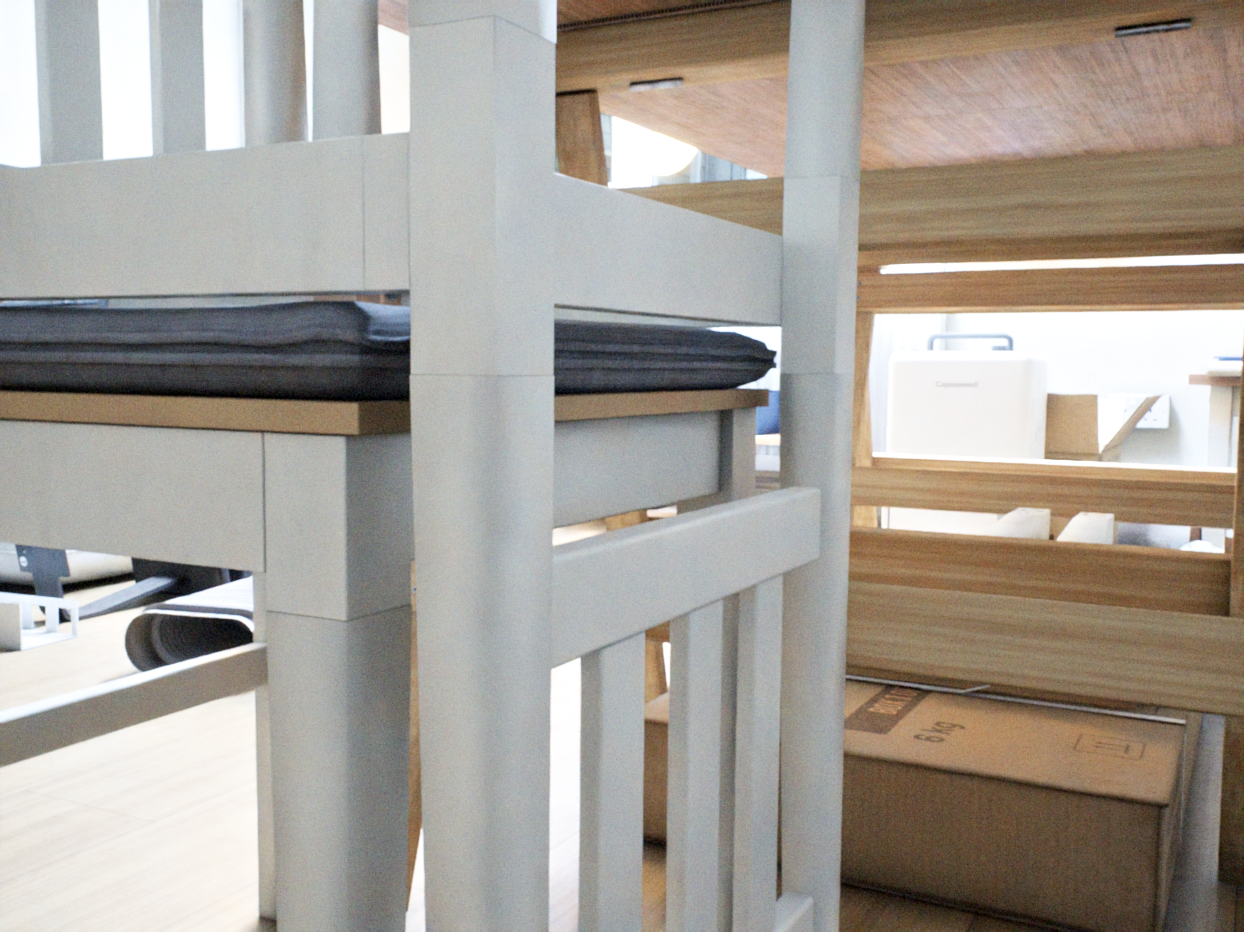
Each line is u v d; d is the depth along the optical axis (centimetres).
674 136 160.6
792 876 79.0
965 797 102.6
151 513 50.3
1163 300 174.1
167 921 100.7
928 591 84.8
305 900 47.9
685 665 60.2
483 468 42.5
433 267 42.8
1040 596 110.8
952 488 182.0
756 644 68.2
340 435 45.4
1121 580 106.9
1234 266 170.9
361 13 92.2
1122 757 106.1
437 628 44.0
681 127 154.5
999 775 101.2
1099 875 98.1
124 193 49.6
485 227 41.7
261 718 99.9
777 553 69.5
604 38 106.5
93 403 51.1
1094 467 200.7
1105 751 107.6
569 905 104.1
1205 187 82.1
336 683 46.3
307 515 46.4
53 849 115.3
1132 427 296.2
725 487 79.0
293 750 47.6
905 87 131.5
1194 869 113.5
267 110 94.7
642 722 55.7
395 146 43.2
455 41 41.7
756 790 69.3
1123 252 97.7
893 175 92.3
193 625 191.3
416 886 107.6
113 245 50.1
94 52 81.2
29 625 206.6
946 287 188.7
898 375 263.2
